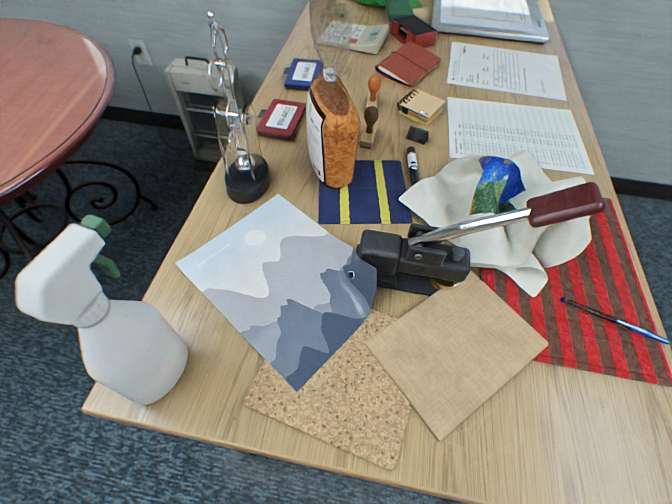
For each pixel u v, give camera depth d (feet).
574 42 4.680
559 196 1.303
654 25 4.376
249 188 2.064
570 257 1.755
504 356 1.604
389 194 2.188
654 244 5.746
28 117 3.292
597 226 2.059
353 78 2.930
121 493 3.751
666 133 5.384
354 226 2.045
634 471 1.380
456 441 1.428
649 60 4.678
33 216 5.210
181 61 5.414
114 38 5.887
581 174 2.325
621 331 1.693
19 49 3.981
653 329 1.702
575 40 4.660
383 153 2.408
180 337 1.560
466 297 1.770
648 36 4.476
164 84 6.407
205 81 5.262
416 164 2.280
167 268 1.864
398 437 1.423
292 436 1.428
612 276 1.868
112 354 1.140
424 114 2.547
